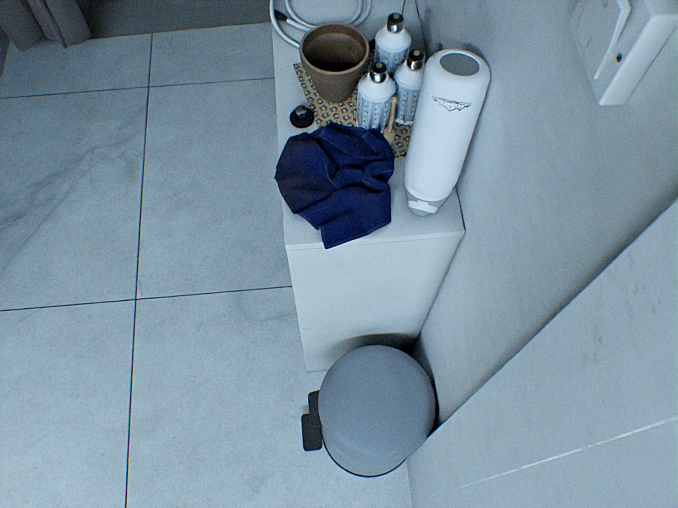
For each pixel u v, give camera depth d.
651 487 0.366
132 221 1.800
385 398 1.195
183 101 2.005
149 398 1.569
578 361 0.457
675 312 0.327
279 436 1.533
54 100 2.000
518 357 0.596
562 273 0.567
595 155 0.483
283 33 1.061
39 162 1.889
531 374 0.563
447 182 0.833
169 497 1.463
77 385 1.580
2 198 1.828
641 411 0.370
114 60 2.082
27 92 2.014
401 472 1.499
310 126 0.981
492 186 0.759
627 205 0.440
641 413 0.370
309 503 1.463
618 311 0.390
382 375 1.217
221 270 1.735
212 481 1.481
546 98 0.569
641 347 0.365
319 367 1.565
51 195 1.836
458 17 0.845
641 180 0.419
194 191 1.850
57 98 2.004
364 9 1.102
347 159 0.945
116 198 1.835
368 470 1.338
